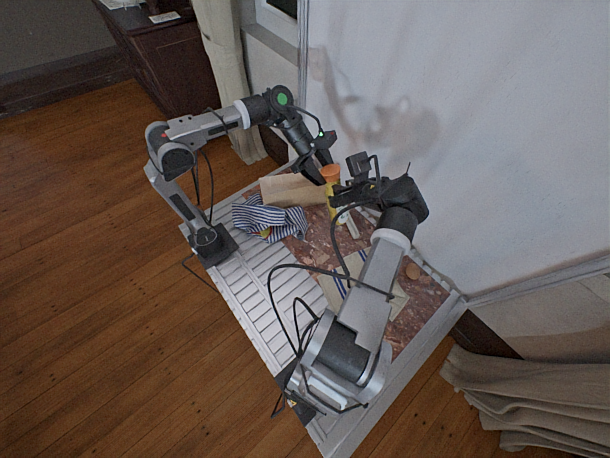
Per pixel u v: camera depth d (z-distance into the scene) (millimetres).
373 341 264
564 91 355
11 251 1597
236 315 704
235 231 850
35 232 1673
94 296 1457
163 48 1476
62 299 1444
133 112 2383
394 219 345
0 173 1941
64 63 2290
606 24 295
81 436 1128
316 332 274
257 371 1272
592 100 338
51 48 2185
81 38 2257
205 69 1711
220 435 1137
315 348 271
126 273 1534
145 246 1634
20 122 2266
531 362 978
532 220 475
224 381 1247
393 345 671
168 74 1591
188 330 1368
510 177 471
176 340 1341
